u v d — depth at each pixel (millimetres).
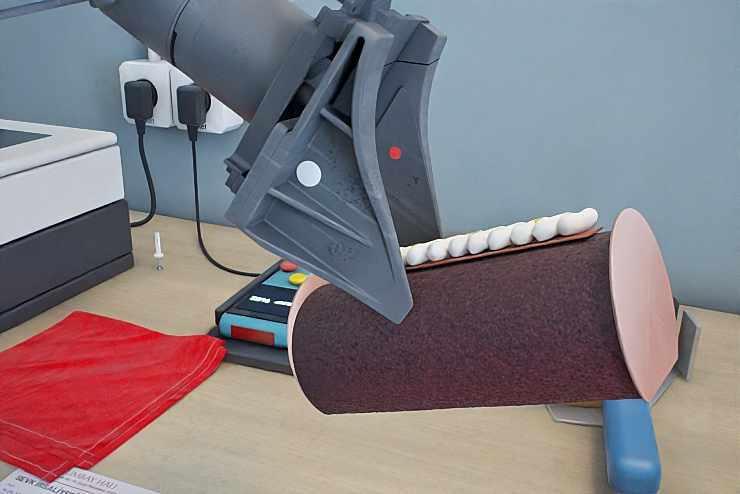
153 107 986
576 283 274
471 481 517
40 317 747
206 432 567
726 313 783
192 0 318
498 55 803
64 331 709
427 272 332
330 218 305
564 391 284
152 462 530
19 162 698
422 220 372
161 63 949
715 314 781
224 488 505
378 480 517
